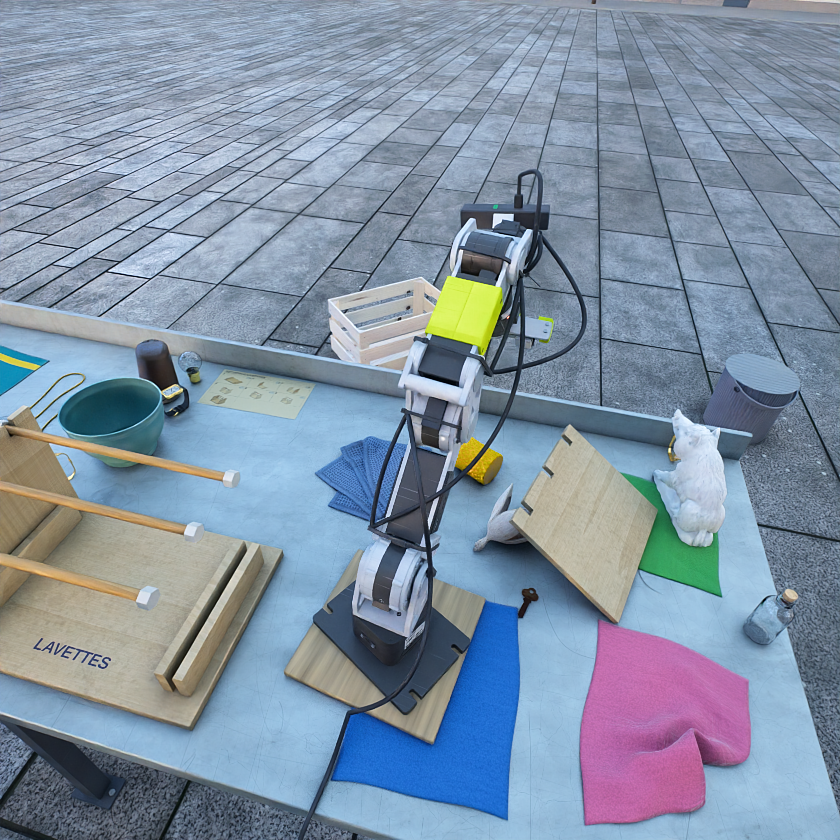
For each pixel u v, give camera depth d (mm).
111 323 1223
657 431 1051
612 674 723
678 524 893
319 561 839
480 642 750
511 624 771
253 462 993
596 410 1055
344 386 1173
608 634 765
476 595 793
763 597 821
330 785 617
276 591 798
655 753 628
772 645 764
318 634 739
